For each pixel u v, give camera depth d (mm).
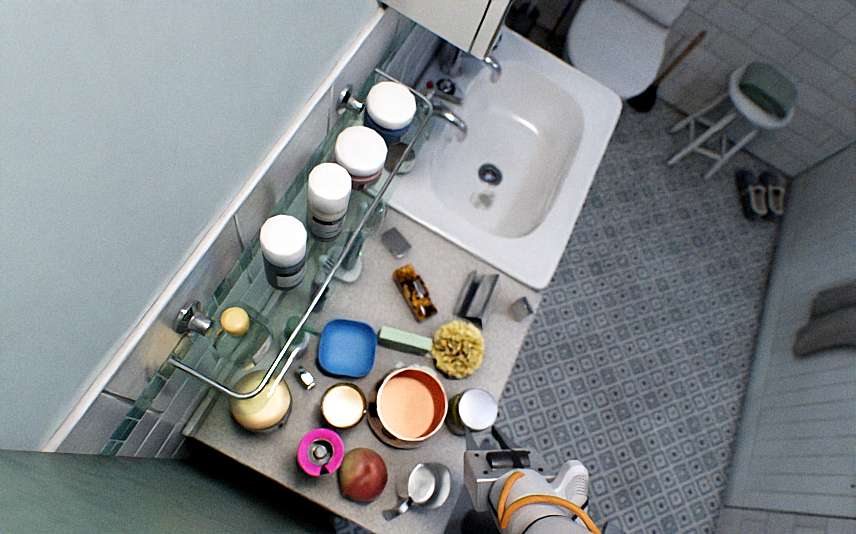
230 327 453
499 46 1241
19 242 271
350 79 654
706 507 1901
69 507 292
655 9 2010
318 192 502
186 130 367
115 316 412
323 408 800
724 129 2347
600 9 1926
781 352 2037
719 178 2440
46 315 326
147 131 325
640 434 1931
